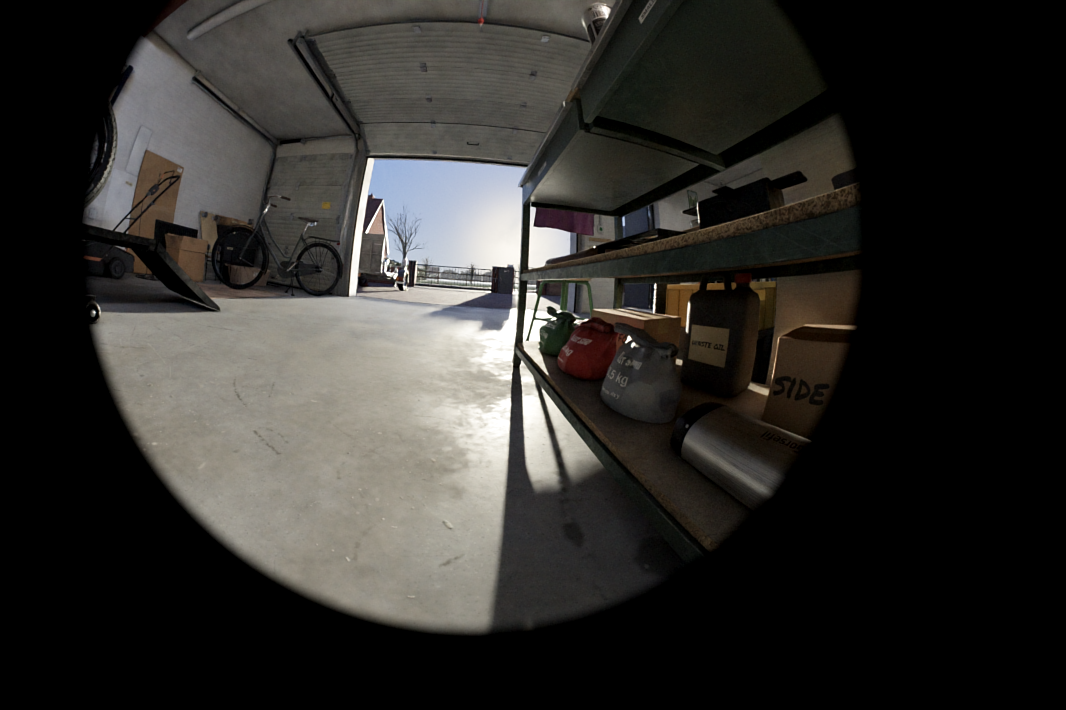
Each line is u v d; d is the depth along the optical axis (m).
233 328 0.920
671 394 0.339
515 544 0.197
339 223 3.506
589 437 0.359
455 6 1.599
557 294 9.849
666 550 0.118
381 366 0.946
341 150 3.773
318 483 0.265
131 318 0.461
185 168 1.881
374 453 0.396
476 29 1.734
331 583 0.091
